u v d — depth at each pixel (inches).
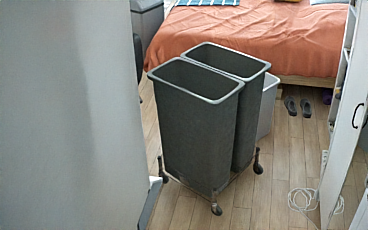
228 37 124.63
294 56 121.86
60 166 11.63
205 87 88.73
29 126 9.66
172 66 89.84
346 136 72.04
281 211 95.32
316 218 92.68
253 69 90.95
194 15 140.19
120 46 15.95
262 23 133.95
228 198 99.74
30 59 9.36
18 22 8.56
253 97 87.40
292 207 96.21
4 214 8.62
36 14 9.31
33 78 9.62
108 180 16.04
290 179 104.52
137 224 21.52
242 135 92.30
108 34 14.49
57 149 11.36
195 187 95.28
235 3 149.82
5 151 8.61
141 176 21.10
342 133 75.81
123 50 16.37
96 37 13.41
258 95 89.16
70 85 11.85
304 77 126.10
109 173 16.10
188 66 88.97
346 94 75.02
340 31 119.17
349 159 67.89
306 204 96.48
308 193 99.18
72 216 12.68
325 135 119.69
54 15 10.26
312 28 124.69
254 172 107.34
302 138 118.84
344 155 72.04
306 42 120.40
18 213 9.28
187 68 89.49
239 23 133.89
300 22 135.07
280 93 135.11
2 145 8.47
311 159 110.80
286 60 122.66
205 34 126.38
